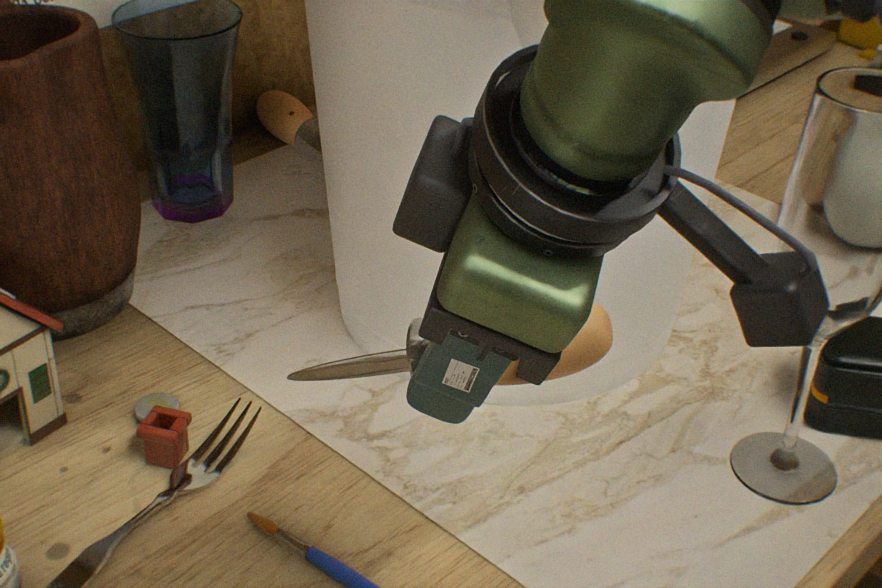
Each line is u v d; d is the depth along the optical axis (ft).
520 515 2.039
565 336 1.307
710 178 2.213
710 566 1.953
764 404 2.313
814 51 3.735
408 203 1.373
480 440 2.199
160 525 2.000
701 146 2.088
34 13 2.366
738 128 3.359
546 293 1.273
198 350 2.405
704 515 2.052
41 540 1.963
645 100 1.102
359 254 2.263
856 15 0.986
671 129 1.160
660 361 2.420
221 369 2.358
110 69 2.877
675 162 1.281
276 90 3.221
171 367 2.362
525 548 1.974
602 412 2.278
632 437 2.219
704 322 2.541
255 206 2.900
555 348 1.330
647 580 1.923
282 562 1.938
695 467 2.154
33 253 2.259
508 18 1.812
